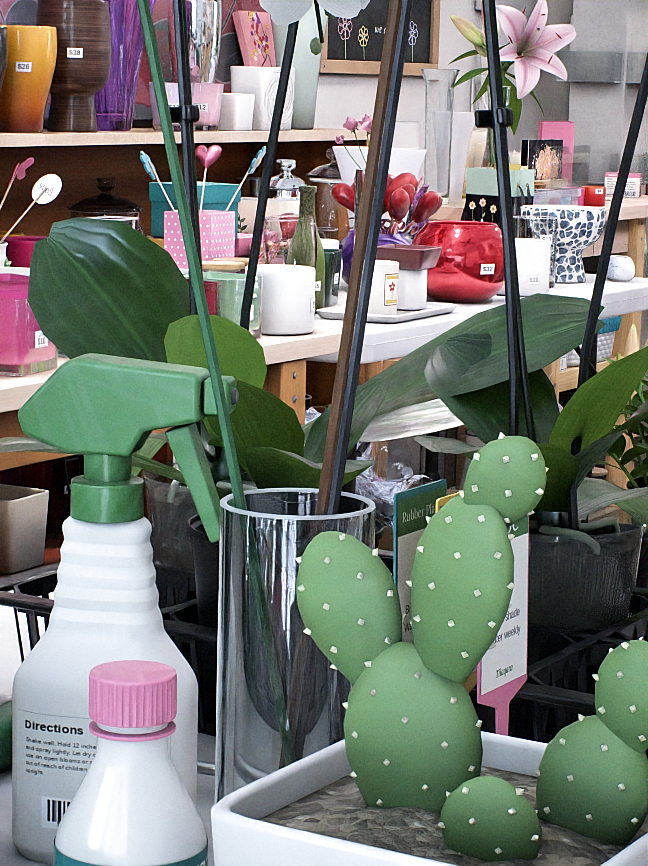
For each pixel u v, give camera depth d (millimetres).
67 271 1435
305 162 4677
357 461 1127
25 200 4110
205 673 1259
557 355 1319
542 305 1354
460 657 732
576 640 1237
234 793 741
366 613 751
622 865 688
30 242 3750
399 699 745
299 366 3090
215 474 1411
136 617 1025
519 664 1048
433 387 1331
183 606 1278
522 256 3860
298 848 704
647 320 6113
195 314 1307
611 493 1341
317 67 4449
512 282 1284
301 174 4686
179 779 815
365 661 754
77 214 4250
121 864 792
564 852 714
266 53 4546
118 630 1024
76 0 3768
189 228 905
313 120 4472
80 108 3820
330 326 3334
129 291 1436
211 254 3554
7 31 3587
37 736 1030
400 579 1033
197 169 4583
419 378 1377
